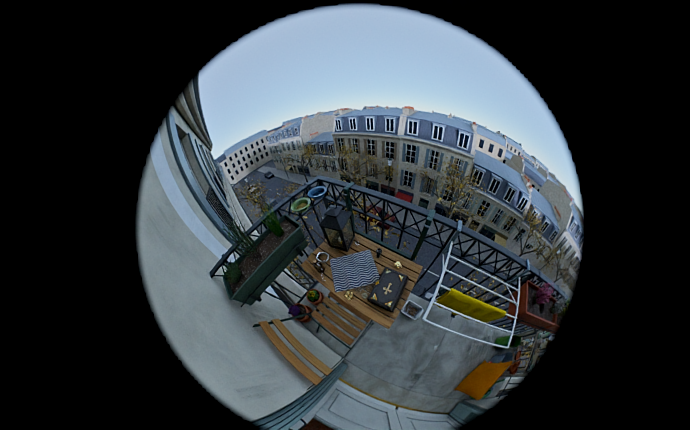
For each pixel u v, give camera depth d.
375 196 0.614
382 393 0.533
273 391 0.125
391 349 0.852
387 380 0.633
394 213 0.636
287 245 0.570
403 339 0.903
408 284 0.590
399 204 0.562
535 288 0.204
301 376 0.298
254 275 0.448
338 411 0.247
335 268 0.681
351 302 0.560
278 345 0.363
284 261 0.590
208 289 0.286
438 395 0.375
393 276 0.584
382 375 0.678
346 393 0.495
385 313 0.512
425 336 0.881
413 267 0.645
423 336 0.886
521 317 0.194
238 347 0.202
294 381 0.239
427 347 0.801
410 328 0.964
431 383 0.513
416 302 1.126
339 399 0.388
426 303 1.101
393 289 0.544
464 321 0.872
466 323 0.850
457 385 0.386
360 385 0.616
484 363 0.419
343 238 0.649
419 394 0.451
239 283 0.422
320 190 0.778
